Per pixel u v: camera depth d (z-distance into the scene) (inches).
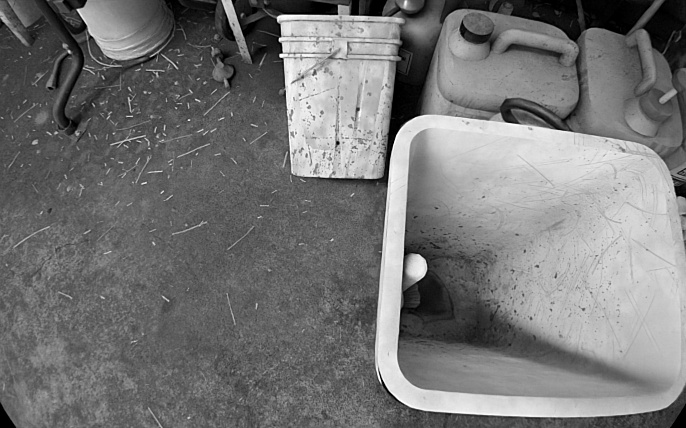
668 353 11.72
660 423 27.16
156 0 40.18
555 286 20.52
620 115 23.60
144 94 40.17
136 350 30.38
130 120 38.92
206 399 29.05
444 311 31.47
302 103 27.03
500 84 24.73
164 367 29.92
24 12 43.11
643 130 22.84
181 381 29.54
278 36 42.87
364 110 27.07
